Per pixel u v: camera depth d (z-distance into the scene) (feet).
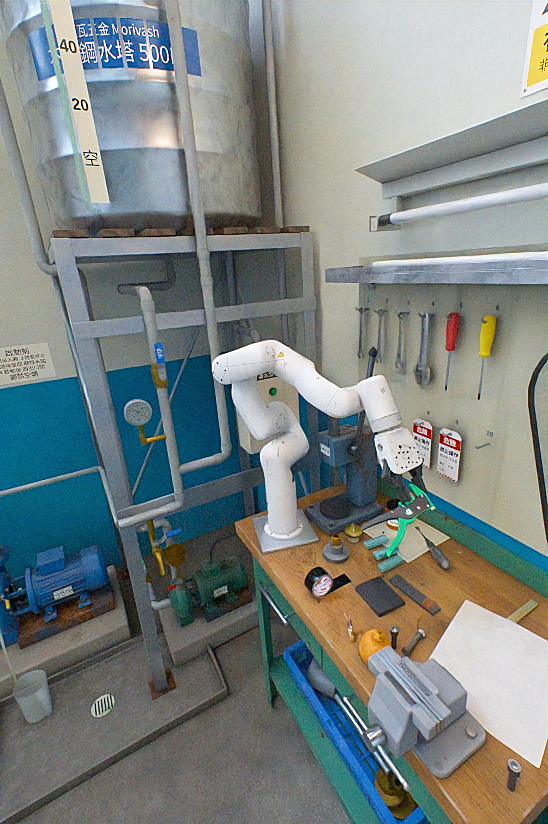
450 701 2.402
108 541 7.893
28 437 6.735
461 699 2.446
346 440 4.105
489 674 2.781
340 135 4.343
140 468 7.809
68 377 6.781
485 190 3.123
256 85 5.528
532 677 2.750
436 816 2.502
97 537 7.765
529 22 2.670
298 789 4.569
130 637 6.433
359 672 2.846
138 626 6.740
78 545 7.629
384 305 4.241
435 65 3.270
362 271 3.705
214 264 7.452
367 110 3.956
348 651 2.999
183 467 4.772
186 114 3.812
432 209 3.137
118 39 3.702
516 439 3.286
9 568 7.150
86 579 6.300
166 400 4.444
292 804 4.452
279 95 5.129
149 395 7.514
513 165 2.762
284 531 4.198
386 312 4.238
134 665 6.068
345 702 2.509
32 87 4.045
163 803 4.539
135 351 7.185
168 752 4.991
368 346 4.599
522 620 3.166
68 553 7.579
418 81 3.425
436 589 3.494
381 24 3.627
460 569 3.696
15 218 5.906
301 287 5.623
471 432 3.643
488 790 2.212
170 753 4.979
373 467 4.433
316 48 4.388
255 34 5.302
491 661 2.866
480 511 3.749
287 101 5.013
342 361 5.165
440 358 3.762
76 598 6.645
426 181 3.363
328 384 3.256
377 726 2.339
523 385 3.139
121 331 4.135
